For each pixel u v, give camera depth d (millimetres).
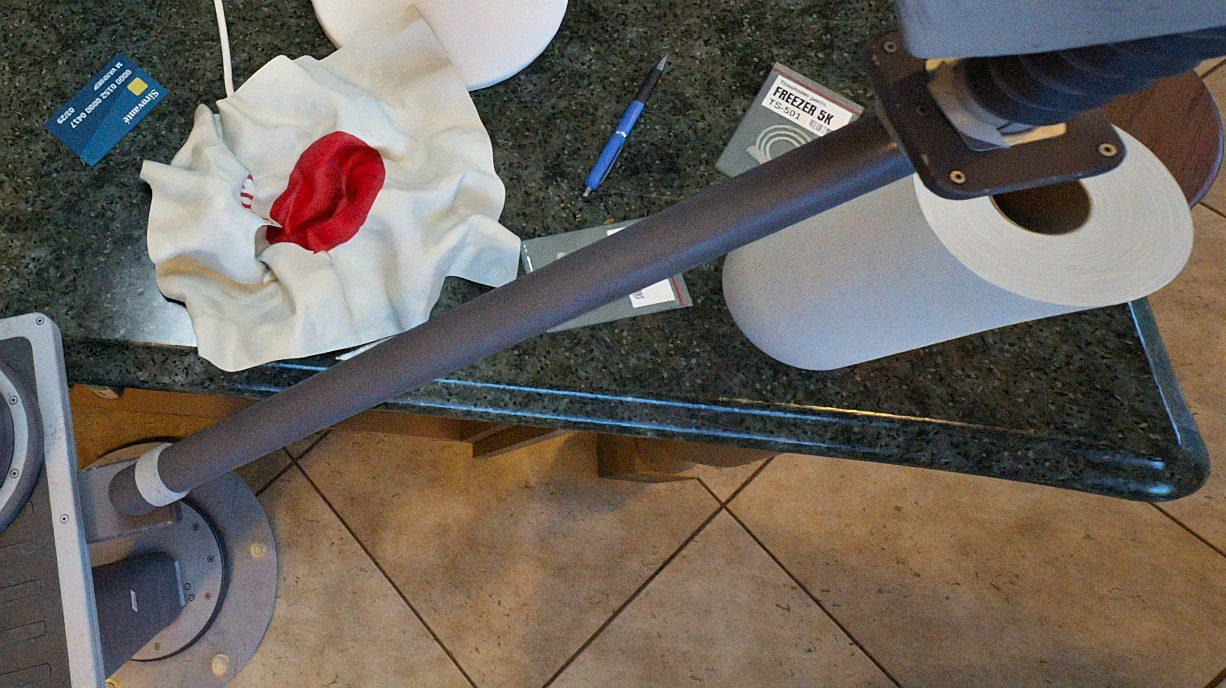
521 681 1441
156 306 722
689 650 1455
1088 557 1508
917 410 694
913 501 1528
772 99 768
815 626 1468
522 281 442
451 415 716
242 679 1443
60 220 746
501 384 706
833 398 697
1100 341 712
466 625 1466
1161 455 688
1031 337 713
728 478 1539
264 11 811
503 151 765
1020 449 695
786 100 768
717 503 1526
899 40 357
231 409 1463
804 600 1479
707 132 770
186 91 785
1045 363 706
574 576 1490
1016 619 1477
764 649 1456
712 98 780
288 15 809
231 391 719
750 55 793
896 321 572
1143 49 285
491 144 767
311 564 1496
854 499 1529
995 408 695
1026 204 544
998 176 339
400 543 1506
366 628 1465
